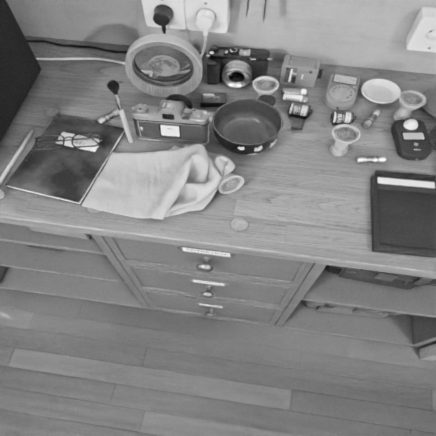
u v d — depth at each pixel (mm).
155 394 1436
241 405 1418
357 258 759
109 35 1019
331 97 919
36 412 1411
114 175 846
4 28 822
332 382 1451
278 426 1387
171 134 863
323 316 1463
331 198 820
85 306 1586
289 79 953
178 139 874
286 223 794
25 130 907
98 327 1547
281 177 844
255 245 772
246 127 897
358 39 928
